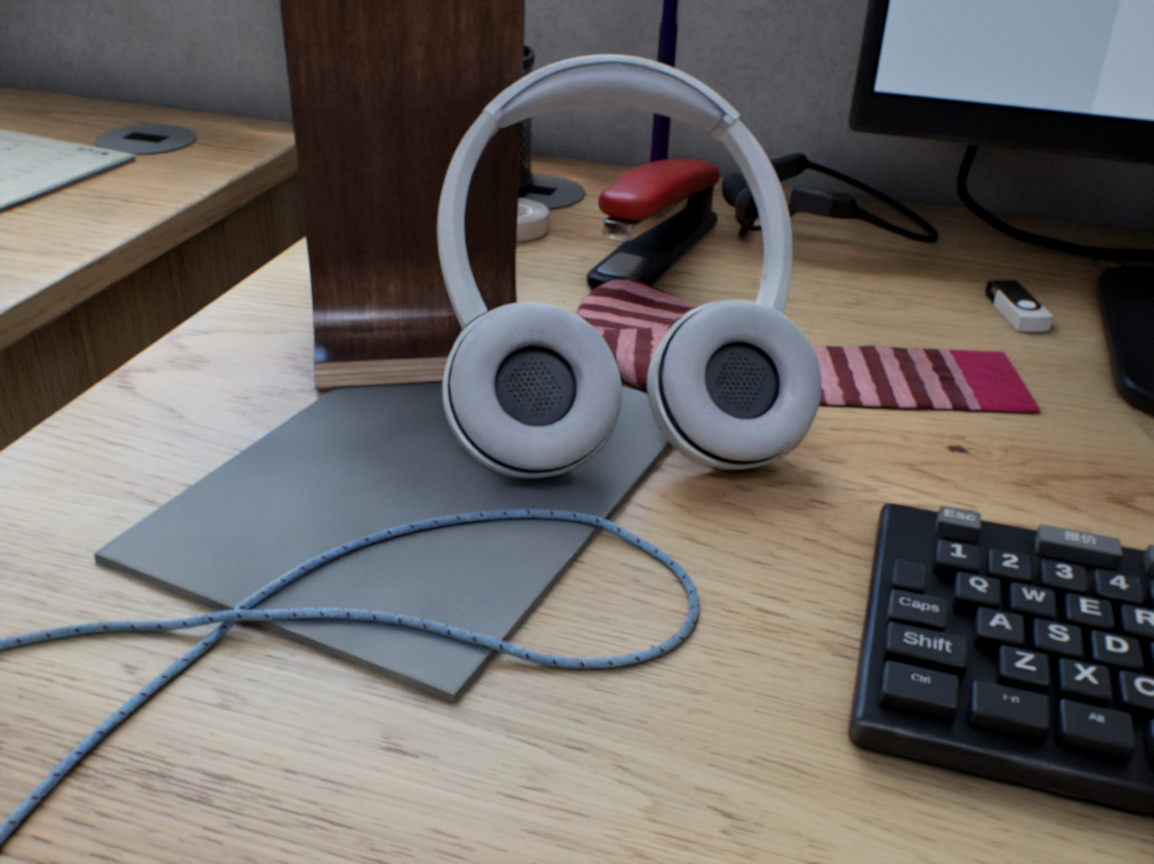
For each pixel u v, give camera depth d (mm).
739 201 734
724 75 836
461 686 391
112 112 967
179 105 986
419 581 438
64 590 434
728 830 347
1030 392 591
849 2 787
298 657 406
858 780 365
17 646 407
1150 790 349
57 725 375
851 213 720
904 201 836
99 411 547
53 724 376
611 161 895
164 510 473
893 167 833
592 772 365
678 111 533
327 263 579
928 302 684
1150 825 354
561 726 382
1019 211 823
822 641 422
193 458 514
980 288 704
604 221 667
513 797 355
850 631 427
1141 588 432
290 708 385
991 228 794
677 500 497
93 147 870
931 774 369
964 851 343
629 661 405
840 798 359
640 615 431
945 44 570
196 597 429
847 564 462
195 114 969
